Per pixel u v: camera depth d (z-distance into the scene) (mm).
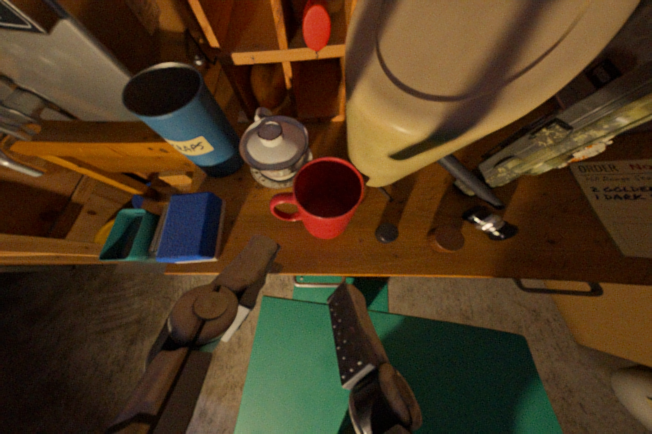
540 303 954
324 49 221
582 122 145
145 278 1163
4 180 450
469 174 208
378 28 79
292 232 255
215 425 882
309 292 1042
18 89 271
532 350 892
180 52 331
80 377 1005
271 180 271
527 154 175
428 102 73
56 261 811
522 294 972
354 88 82
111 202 979
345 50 84
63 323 1108
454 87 73
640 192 237
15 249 436
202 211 233
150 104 228
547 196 245
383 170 135
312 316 333
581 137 149
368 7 79
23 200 469
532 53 68
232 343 993
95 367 1014
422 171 273
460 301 979
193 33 367
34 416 970
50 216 504
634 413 812
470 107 70
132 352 1021
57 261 812
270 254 59
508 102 68
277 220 263
